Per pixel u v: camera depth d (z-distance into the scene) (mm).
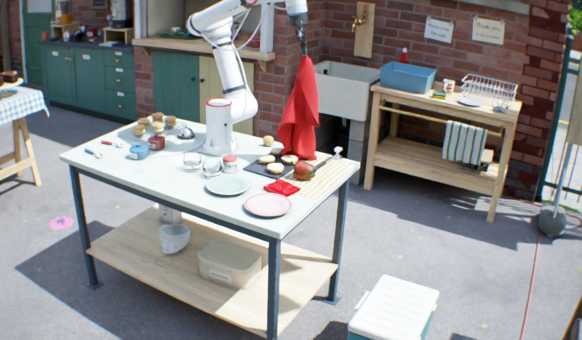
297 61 3719
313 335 2289
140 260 2359
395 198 3592
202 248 2490
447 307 2483
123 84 4526
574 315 2020
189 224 2692
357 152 3647
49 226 3014
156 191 1904
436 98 3186
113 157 2174
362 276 2731
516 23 3203
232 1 1919
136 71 4332
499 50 3347
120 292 2487
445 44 3544
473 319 2388
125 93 4554
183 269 2319
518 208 3510
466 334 2285
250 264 2202
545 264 2832
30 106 3197
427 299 2053
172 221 2654
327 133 4004
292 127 2137
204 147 2246
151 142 2238
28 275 2525
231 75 2251
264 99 3774
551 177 4064
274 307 1863
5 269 2546
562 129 5382
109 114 4776
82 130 4621
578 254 2927
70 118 4943
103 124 4783
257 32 4262
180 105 4182
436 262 2864
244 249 2308
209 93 3985
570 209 3506
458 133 3111
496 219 3350
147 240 2524
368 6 3696
